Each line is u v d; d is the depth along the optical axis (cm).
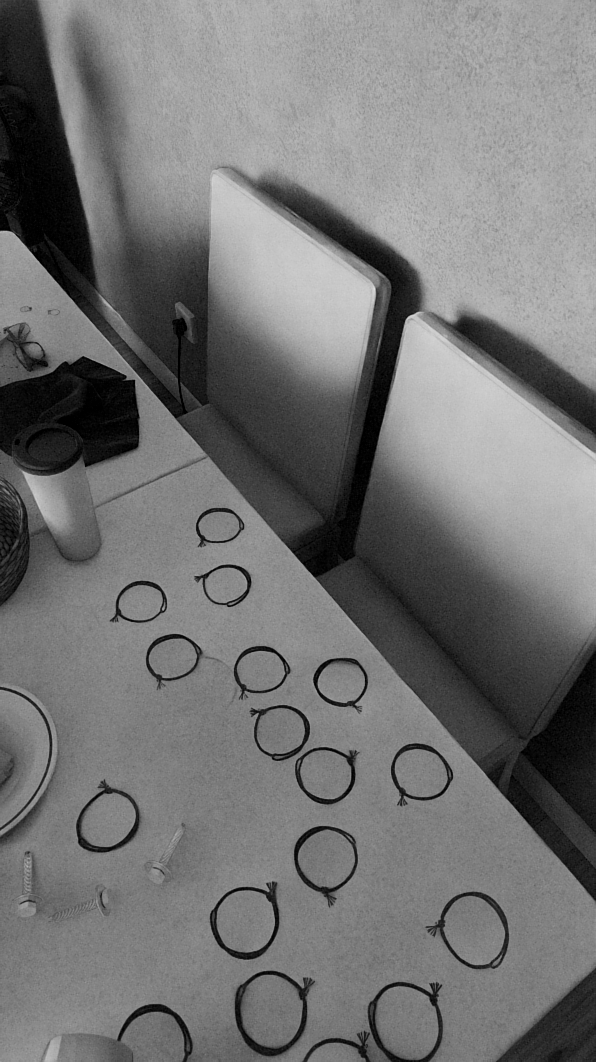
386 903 82.7
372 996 77.3
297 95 132.4
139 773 91.7
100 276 266.5
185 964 79.1
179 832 86.4
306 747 93.8
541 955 79.7
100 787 90.5
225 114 154.1
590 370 104.9
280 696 98.2
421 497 126.7
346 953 79.7
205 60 151.8
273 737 94.6
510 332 114.2
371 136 121.2
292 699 97.9
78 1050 67.8
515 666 121.8
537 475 103.9
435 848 86.3
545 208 99.7
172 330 231.1
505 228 106.6
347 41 116.8
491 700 130.5
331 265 126.5
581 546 101.9
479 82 100.0
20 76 245.4
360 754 93.3
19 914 80.5
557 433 99.8
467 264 115.6
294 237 131.5
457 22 99.0
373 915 82.0
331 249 127.3
